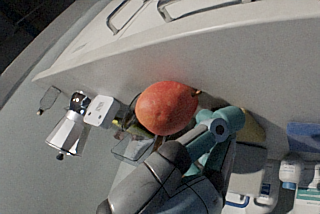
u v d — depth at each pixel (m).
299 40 0.143
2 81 0.373
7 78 0.387
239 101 0.251
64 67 0.291
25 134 0.441
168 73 0.222
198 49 0.174
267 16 0.133
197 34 0.156
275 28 0.138
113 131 0.824
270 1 0.146
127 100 0.348
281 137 0.346
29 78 0.459
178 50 0.179
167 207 0.091
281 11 0.132
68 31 0.591
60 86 0.397
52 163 0.524
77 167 0.623
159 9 0.221
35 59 0.473
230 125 0.151
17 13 1.112
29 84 0.460
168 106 0.197
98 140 0.739
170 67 0.209
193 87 0.241
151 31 0.192
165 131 0.207
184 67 0.204
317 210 0.386
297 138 0.272
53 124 0.543
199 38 0.160
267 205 0.456
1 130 0.370
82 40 0.480
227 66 0.189
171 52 0.184
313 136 0.256
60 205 0.523
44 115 0.511
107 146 0.784
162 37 0.171
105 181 0.747
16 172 0.398
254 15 0.139
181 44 0.171
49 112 0.530
